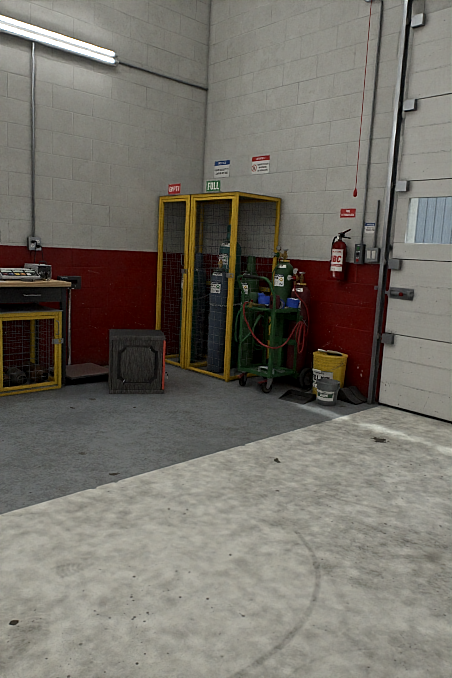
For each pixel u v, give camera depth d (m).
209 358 5.493
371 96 4.591
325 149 4.961
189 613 1.869
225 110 5.851
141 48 5.414
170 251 5.951
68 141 5.043
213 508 2.639
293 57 5.151
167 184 5.858
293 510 2.659
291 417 4.177
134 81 5.414
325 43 4.884
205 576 2.085
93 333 5.509
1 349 4.290
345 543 2.377
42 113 4.844
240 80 5.663
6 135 4.664
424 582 2.117
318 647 1.737
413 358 4.415
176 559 2.190
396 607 1.957
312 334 5.209
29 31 4.625
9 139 4.685
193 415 4.104
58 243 5.120
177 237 5.989
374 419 4.233
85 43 4.933
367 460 3.367
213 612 1.880
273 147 5.403
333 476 3.095
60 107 4.946
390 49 4.439
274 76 5.333
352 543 2.380
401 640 1.788
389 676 1.631
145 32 5.419
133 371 4.592
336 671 1.640
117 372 4.563
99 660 1.637
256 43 5.471
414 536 2.467
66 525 2.411
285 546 2.328
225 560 2.200
